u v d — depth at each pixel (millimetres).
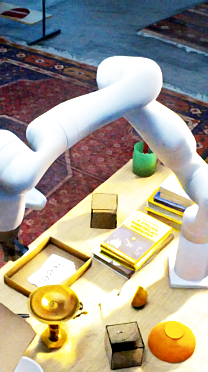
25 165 801
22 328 1019
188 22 5159
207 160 3266
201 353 1294
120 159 3234
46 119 864
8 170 800
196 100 3869
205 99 3897
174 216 1636
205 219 1323
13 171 798
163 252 1575
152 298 1434
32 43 4542
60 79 4038
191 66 4340
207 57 4507
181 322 1371
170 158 1163
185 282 1461
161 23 5092
